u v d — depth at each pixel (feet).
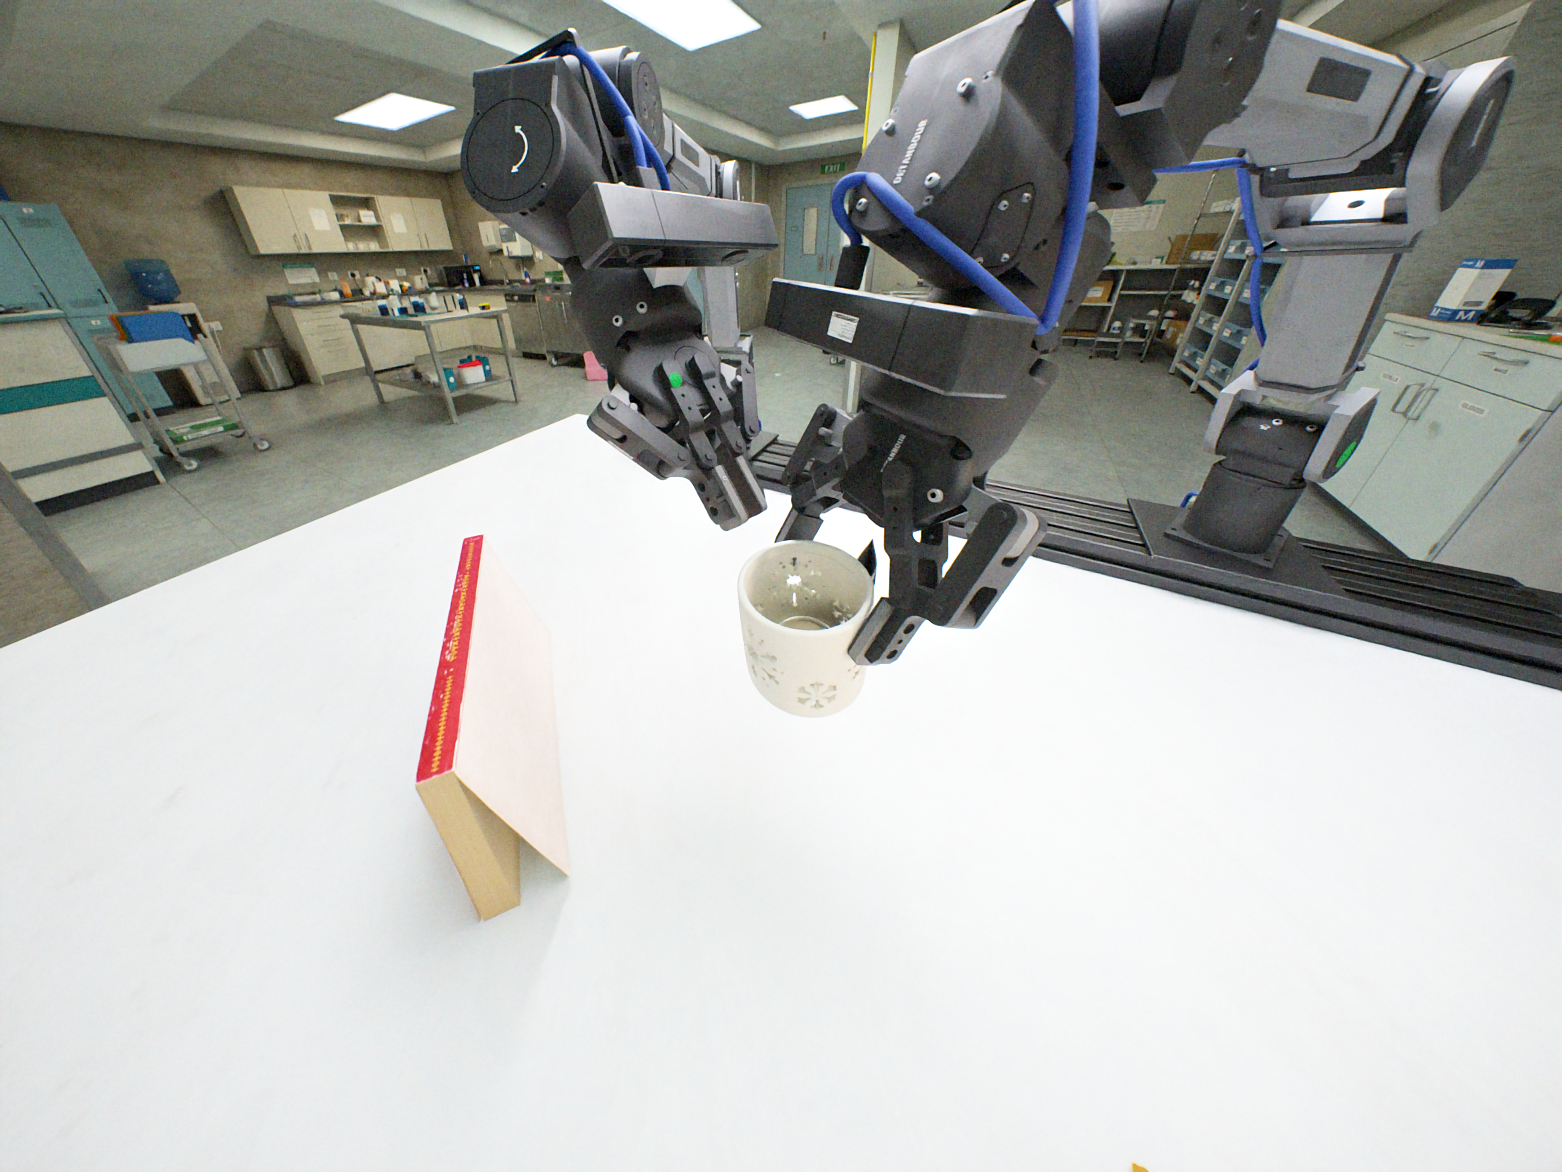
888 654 0.708
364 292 17.858
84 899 0.933
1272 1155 0.623
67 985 0.820
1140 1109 0.659
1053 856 0.932
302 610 1.695
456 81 11.598
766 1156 0.637
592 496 2.405
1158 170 0.879
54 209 11.634
